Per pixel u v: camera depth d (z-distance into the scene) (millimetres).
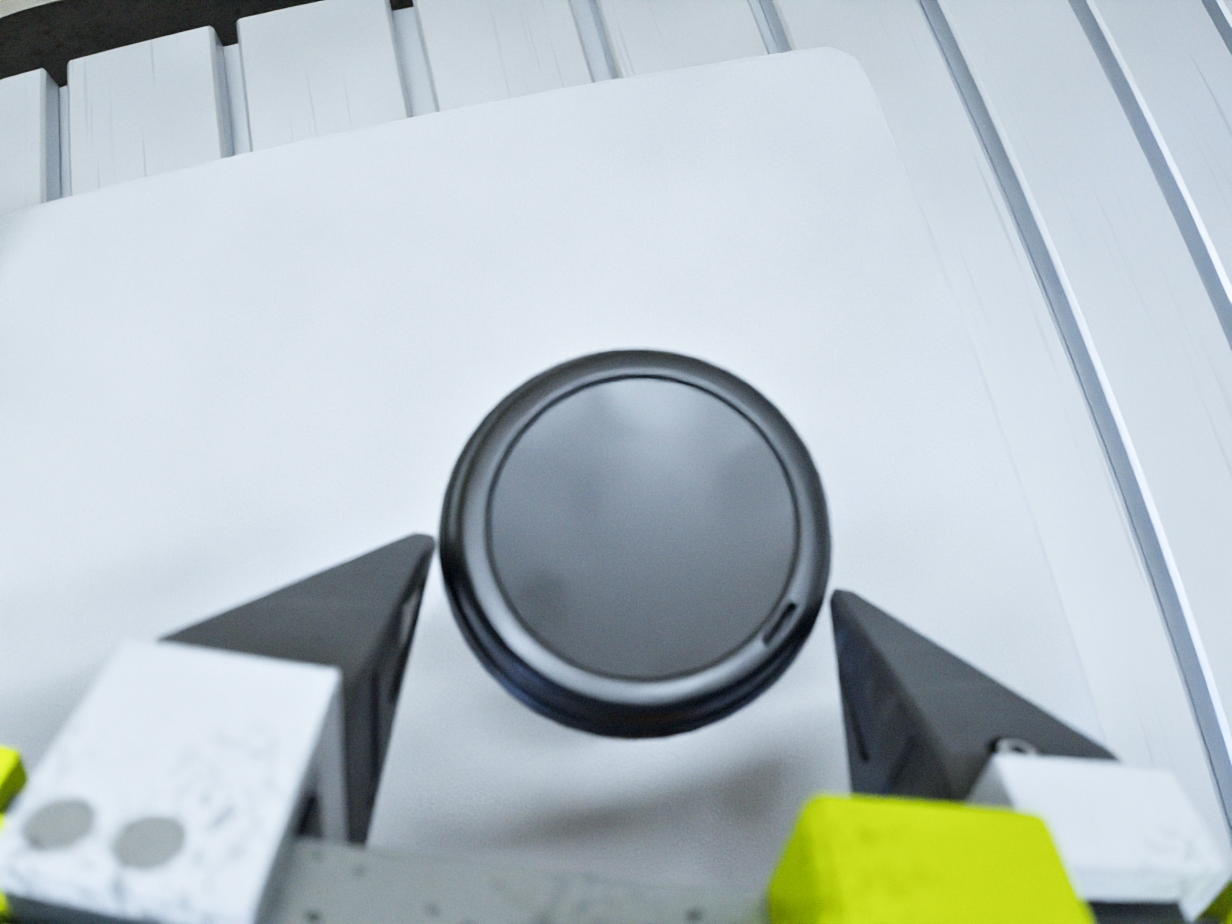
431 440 248
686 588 135
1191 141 295
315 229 263
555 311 260
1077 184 287
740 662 130
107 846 66
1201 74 304
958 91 308
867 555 247
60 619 230
